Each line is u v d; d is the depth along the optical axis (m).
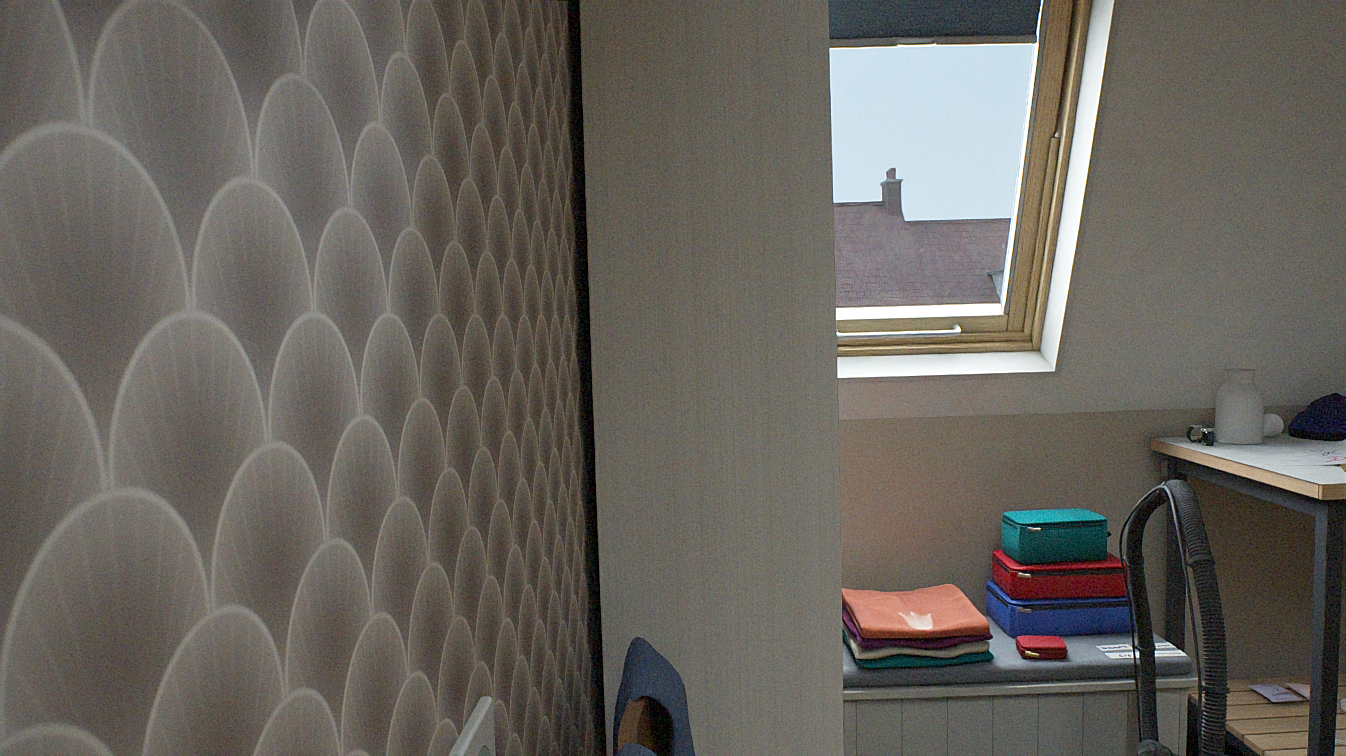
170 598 0.250
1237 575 2.452
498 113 0.710
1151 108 2.062
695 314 1.139
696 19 1.118
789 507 1.150
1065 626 2.164
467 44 0.615
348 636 0.378
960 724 2.036
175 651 0.252
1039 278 2.400
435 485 0.513
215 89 0.283
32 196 0.200
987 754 2.039
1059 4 2.096
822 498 1.148
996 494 2.454
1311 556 2.445
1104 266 2.243
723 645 1.162
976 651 2.009
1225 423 2.253
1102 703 2.026
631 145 1.128
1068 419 2.438
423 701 0.476
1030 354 2.458
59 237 0.209
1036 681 2.018
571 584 1.029
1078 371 2.380
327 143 0.372
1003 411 2.438
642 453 1.150
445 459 0.535
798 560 1.154
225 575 0.281
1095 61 2.058
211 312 0.278
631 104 1.126
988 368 2.400
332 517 0.367
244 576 0.293
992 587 2.300
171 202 0.257
